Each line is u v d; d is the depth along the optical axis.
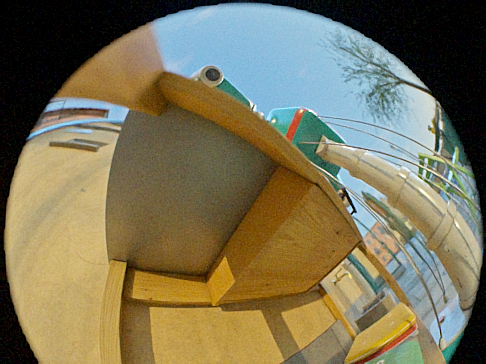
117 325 0.165
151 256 0.292
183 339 0.265
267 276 0.345
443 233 0.103
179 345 0.248
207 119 0.159
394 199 0.258
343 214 0.276
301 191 0.203
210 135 0.178
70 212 0.251
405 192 0.212
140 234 0.245
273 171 0.259
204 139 0.180
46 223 0.147
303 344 0.421
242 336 0.352
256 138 0.140
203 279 0.403
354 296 1.186
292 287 0.492
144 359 0.178
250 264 0.267
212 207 0.270
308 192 0.193
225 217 0.297
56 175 0.230
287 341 0.405
